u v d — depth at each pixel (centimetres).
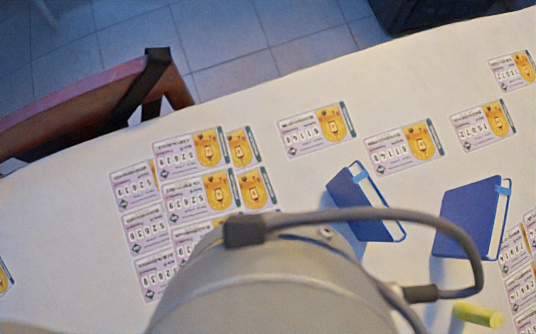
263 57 141.8
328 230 13.6
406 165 50.1
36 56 144.9
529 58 53.0
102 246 49.0
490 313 37.0
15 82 143.0
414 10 124.8
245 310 7.2
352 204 41.0
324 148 50.8
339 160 50.5
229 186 50.0
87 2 149.1
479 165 49.9
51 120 48.1
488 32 54.0
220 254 9.7
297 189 49.9
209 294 8.1
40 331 6.1
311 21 144.3
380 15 136.4
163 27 145.3
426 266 47.5
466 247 11.0
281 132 51.3
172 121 52.1
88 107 48.8
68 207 50.1
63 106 46.7
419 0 118.7
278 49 142.3
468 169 49.9
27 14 149.9
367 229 40.8
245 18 145.2
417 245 48.1
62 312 47.3
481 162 50.0
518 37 53.8
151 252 48.6
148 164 50.9
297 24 144.2
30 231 49.5
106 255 48.7
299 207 49.4
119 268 48.4
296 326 6.7
